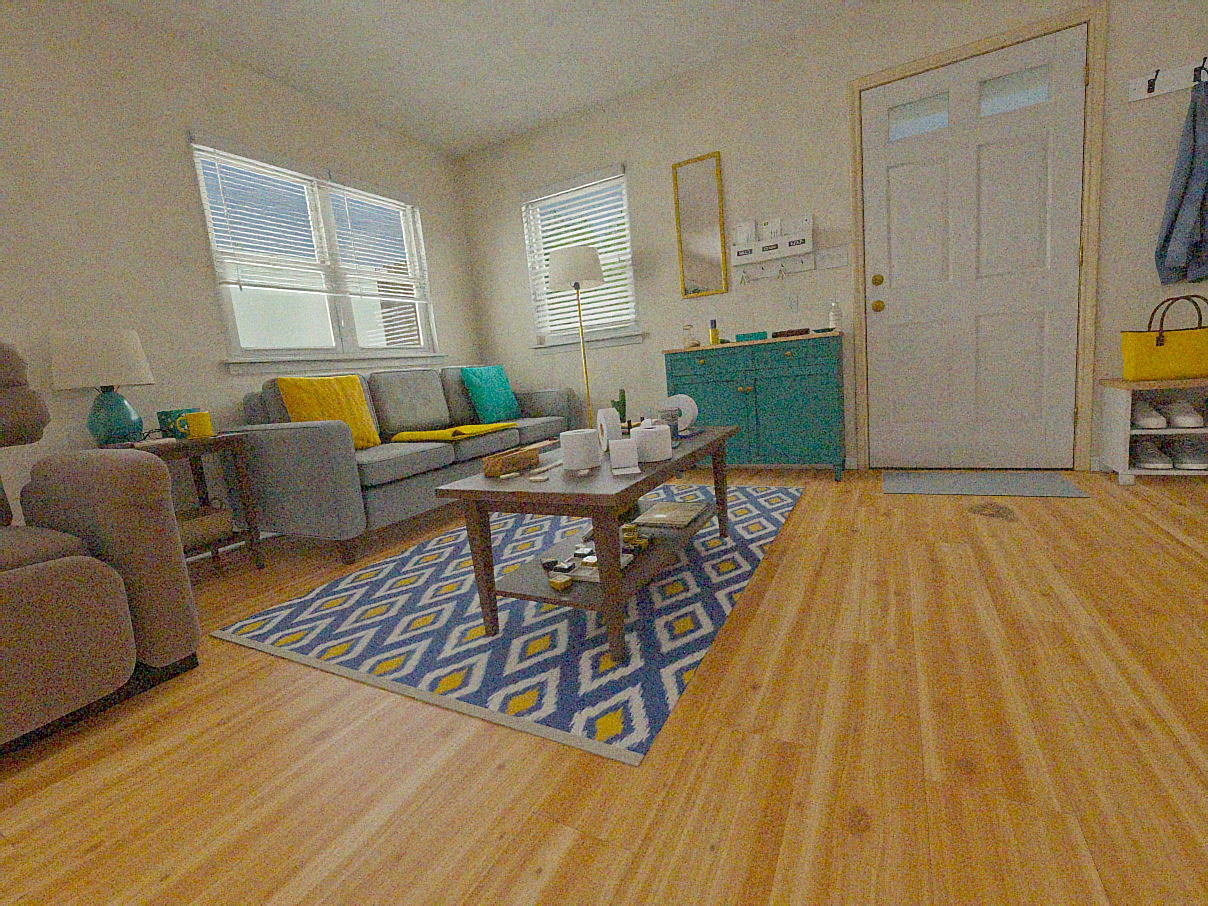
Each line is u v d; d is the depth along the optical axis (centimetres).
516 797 91.7
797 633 136.0
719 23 274.4
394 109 327.6
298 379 251.5
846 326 299.2
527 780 95.3
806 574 171.3
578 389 390.2
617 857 78.6
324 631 162.7
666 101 324.9
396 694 126.2
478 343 423.9
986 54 251.2
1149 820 76.3
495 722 111.7
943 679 112.2
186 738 117.1
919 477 275.8
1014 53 246.5
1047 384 261.5
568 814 87.1
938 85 261.7
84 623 118.5
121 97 228.6
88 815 97.1
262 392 259.0
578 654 135.2
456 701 120.2
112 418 206.6
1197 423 217.4
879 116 275.2
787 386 287.6
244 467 225.4
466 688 125.0
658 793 89.6
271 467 231.1
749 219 313.9
